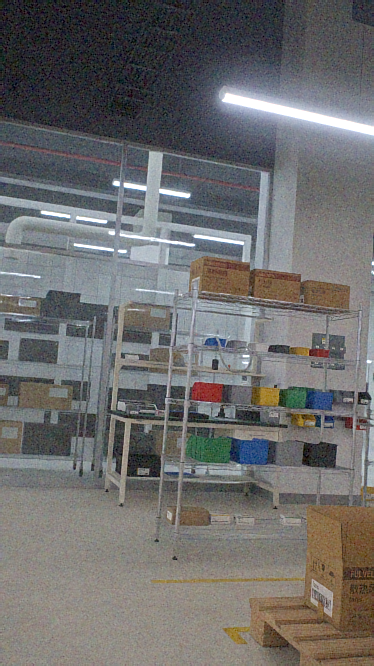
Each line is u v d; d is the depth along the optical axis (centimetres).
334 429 607.5
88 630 252.2
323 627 234.1
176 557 371.5
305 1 634.7
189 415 540.8
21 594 288.0
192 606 289.6
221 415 600.2
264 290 404.6
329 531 242.5
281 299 407.2
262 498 608.1
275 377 613.1
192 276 410.4
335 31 637.0
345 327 618.5
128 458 553.6
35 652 228.3
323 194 620.6
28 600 280.9
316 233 615.4
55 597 287.5
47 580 310.8
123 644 241.3
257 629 253.4
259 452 395.0
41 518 447.3
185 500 564.6
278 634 250.5
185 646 243.9
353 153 634.2
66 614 267.6
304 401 416.9
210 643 248.6
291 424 594.0
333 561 239.5
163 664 226.5
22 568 327.1
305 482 594.5
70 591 297.2
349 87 637.8
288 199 625.8
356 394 409.8
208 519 395.6
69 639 242.0
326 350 433.5
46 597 286.5
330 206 622.1
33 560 343.0
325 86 629.2
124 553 371.5
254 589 321.9
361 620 233.0
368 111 642.9
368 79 645.4
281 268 625.1
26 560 342.0
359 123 449.9
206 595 306.7
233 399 401.8
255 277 403.7
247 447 392.3
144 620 267.7
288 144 639.0
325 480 601.1
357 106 639.3
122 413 535.3
